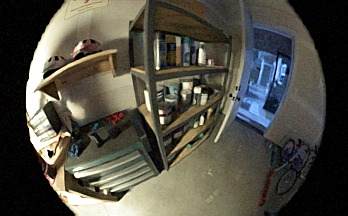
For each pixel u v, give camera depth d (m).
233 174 0.804
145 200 0.541
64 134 0.278
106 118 0.586
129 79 0.677
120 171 0.398
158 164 1.066
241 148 1.190
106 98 0.591
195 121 1.022
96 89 0.501
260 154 0.933
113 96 0.632
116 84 0.613
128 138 0.450
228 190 0.601
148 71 0.323
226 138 1.463
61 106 0.262
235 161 0.995
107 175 0.331
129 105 0.772
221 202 0.466
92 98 0.496
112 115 0.596
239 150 1.163
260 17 0.510
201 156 1.187
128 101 0.750
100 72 0.467
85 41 0.201
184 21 0.423
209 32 0.595
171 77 0.412
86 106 0.470
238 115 2.101
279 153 0.701
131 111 0.810
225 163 1.009
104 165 0.299
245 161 0.935
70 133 0.346
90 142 0.346
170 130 0.585
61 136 0.235
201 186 0.749
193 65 0.600
